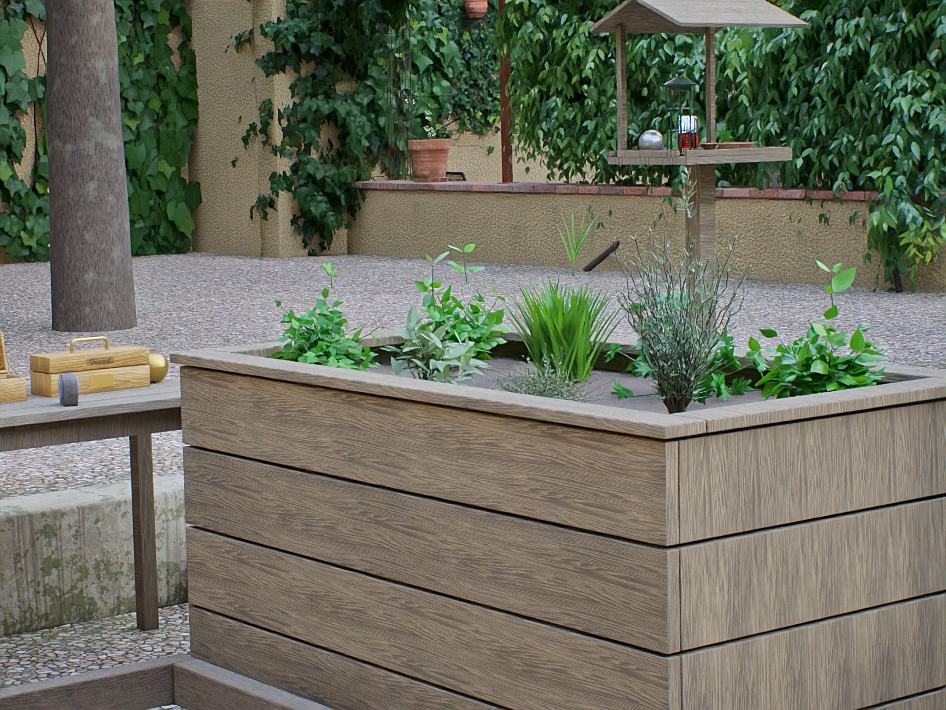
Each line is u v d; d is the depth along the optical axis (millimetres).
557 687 3552
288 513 4177
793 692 3507
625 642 3405
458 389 3754
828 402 3487
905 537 3650
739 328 9022
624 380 4337
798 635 3504
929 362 7673
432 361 4091
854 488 3561
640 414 3391
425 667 3851
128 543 5230
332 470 4039
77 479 5558
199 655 4508
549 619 3553
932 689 3749
